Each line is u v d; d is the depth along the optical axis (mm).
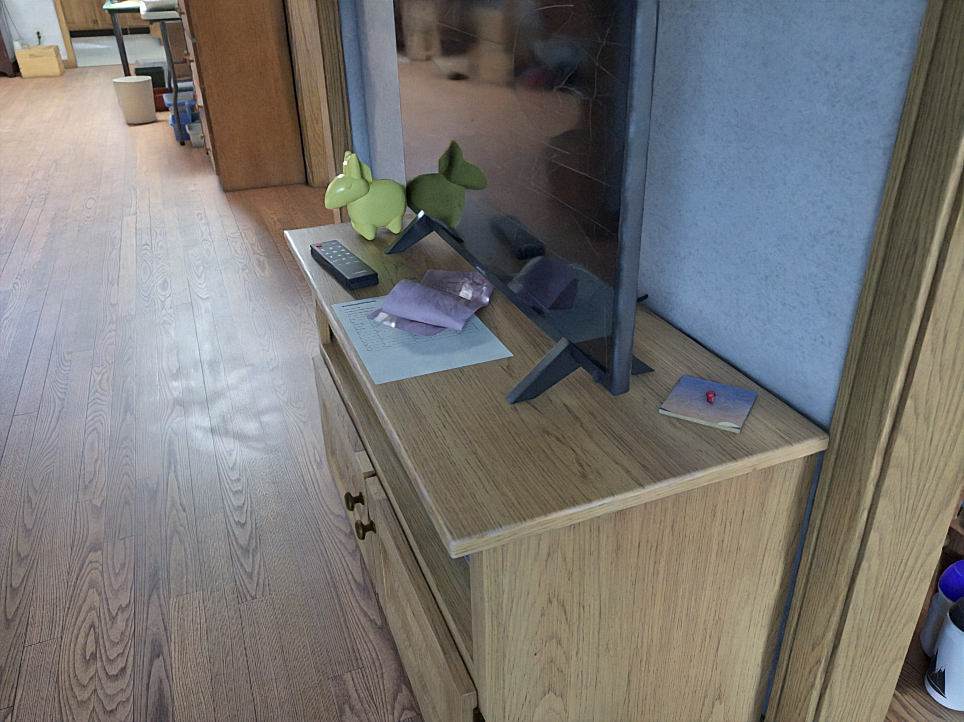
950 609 1109
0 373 2128
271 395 1990
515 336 1009
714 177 913
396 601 1104
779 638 969
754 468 769
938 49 608
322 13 2297
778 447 776
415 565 987
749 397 851
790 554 879
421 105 1188
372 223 1339
